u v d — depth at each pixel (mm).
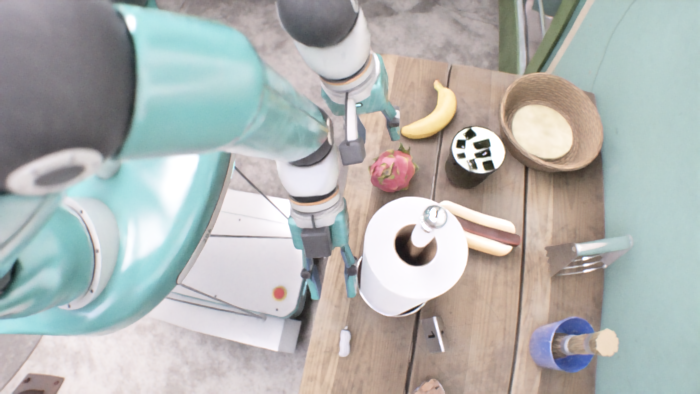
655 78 549
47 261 370
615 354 530
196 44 172
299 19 307
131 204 503
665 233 479
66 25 111
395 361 583
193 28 176
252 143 245
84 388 1252
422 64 796
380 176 601
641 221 540
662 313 461
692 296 432
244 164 1587
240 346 1318
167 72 157
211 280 1190
